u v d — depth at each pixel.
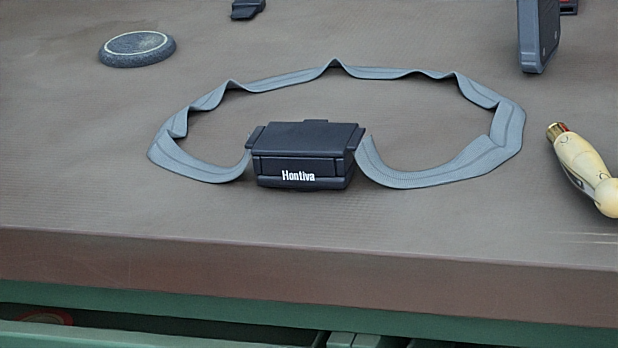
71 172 0.962
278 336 1.077
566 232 0.828
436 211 0.865
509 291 0.815
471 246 0.824
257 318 0.931
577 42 1.071
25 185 0.951
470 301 0.826
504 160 0.912
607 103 0.973
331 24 1.153
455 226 0.846
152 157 0.965
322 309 0.912
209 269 0.871
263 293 0.867
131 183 0.938
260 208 0.890
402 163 0.925
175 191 0.922
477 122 0.967
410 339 0.929
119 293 0.955
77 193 0.933
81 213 0.908
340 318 0.911
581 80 1.010
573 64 1.036
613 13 1.114
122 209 0.907
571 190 0.871
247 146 0.901
